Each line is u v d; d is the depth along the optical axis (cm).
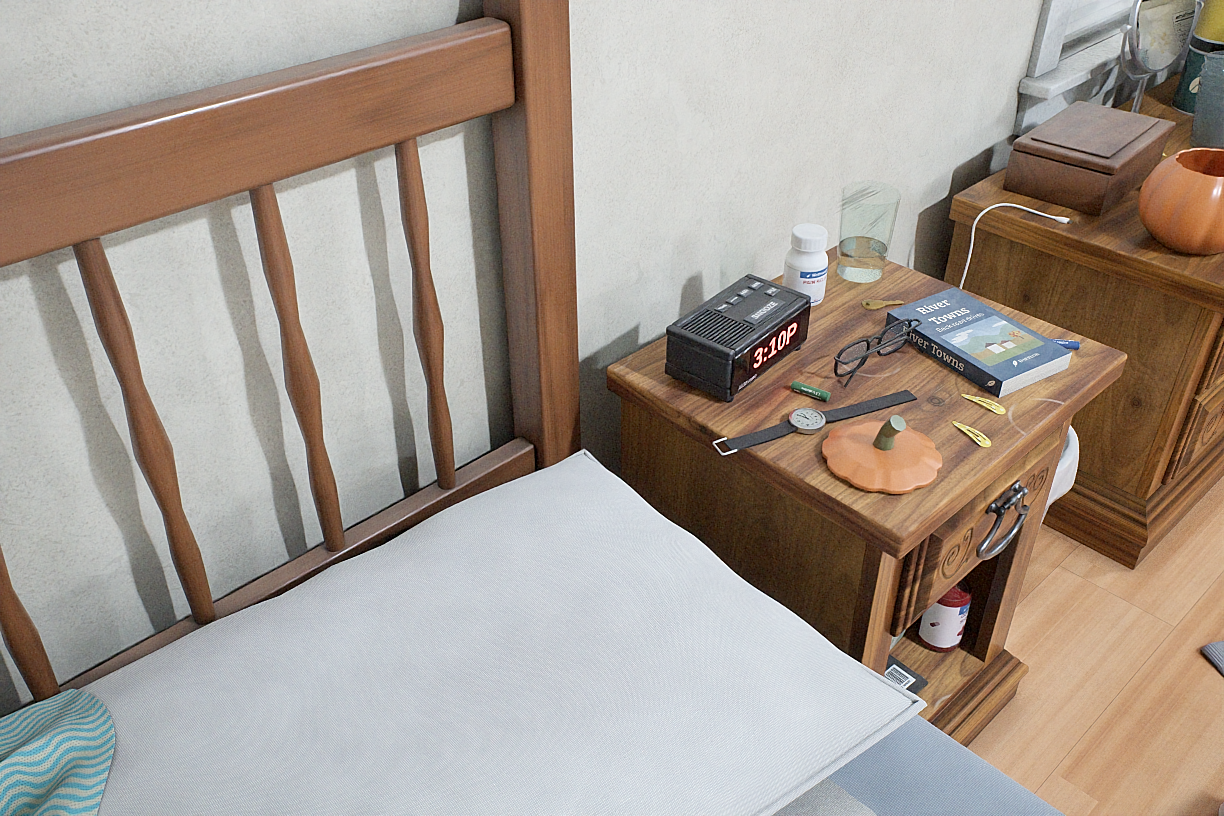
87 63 82.6
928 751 90.2
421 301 107.6
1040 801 87.9
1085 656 167.1
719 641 85.4
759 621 88.6
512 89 103.2
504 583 88.1
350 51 97.3
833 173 161.0
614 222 131.5
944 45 167.6
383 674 81.2
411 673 81.4
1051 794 147.6
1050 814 86.4
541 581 88.4
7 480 92.0
